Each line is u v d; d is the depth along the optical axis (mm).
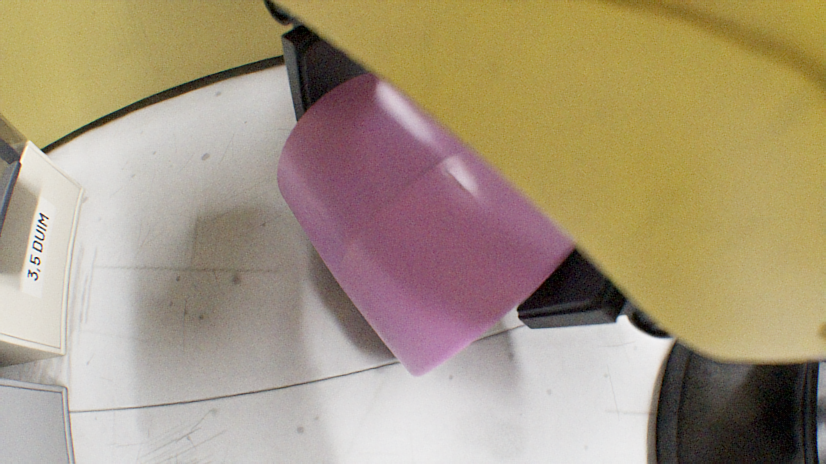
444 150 76
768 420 77
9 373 84
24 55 79
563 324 78
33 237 89
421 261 70
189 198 136
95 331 105
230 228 132
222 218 133
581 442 108
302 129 82
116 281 116
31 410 66
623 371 121
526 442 108
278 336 116
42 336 85
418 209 71
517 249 69
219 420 101
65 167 137
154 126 153
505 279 66
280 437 102
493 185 75
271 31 151
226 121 156
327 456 101
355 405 109
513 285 66
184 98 162
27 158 86
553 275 92
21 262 80
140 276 119
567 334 126
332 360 115
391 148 75
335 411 108
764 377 87
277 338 116
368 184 75
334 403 109
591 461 105
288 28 154
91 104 133
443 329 69
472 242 69
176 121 155
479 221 70
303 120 82
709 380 99
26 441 57
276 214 136
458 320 67
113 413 93
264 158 148
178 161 144
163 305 115
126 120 154
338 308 123
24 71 86
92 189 133
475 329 66
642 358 123
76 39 95
